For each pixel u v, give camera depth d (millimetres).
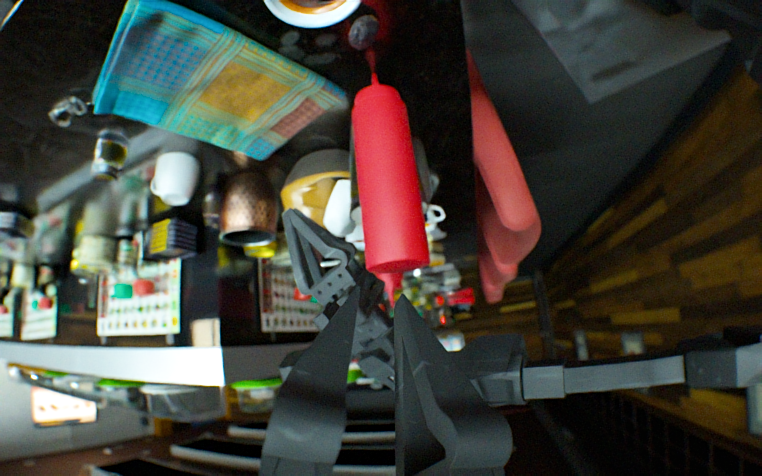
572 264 4636
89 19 198
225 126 371
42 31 187
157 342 649
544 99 1519
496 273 1385
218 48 256
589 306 4076
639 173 2299
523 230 606
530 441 4577
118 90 269
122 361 643
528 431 5065
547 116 1662
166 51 245
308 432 78
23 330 844
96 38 219
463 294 2759
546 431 4849
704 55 1122
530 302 8106
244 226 463
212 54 264
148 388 628
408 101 392
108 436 5151
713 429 1471
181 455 4575
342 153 466
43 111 274
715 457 1342
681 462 1736
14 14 158
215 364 574
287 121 380
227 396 8435
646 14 324
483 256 1508
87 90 270
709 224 1542
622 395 2972
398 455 121
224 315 638
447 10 267
